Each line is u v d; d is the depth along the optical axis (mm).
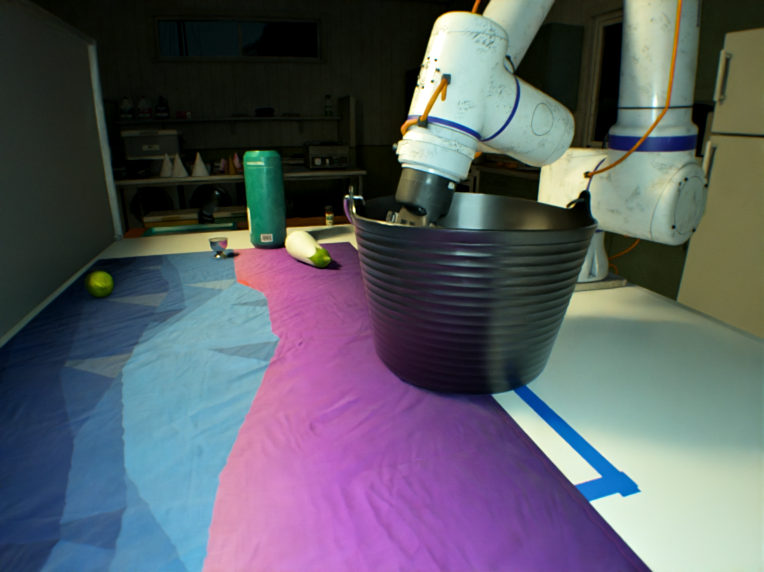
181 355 687
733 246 1848
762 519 372
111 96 4968
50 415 527
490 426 522
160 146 3481
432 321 533
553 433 508
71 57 1125
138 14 4763
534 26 718
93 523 372
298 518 393
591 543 362
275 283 1020
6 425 502
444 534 376
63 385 595
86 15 4611
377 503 411
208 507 399
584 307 883
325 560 351
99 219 1307
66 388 587
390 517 395
